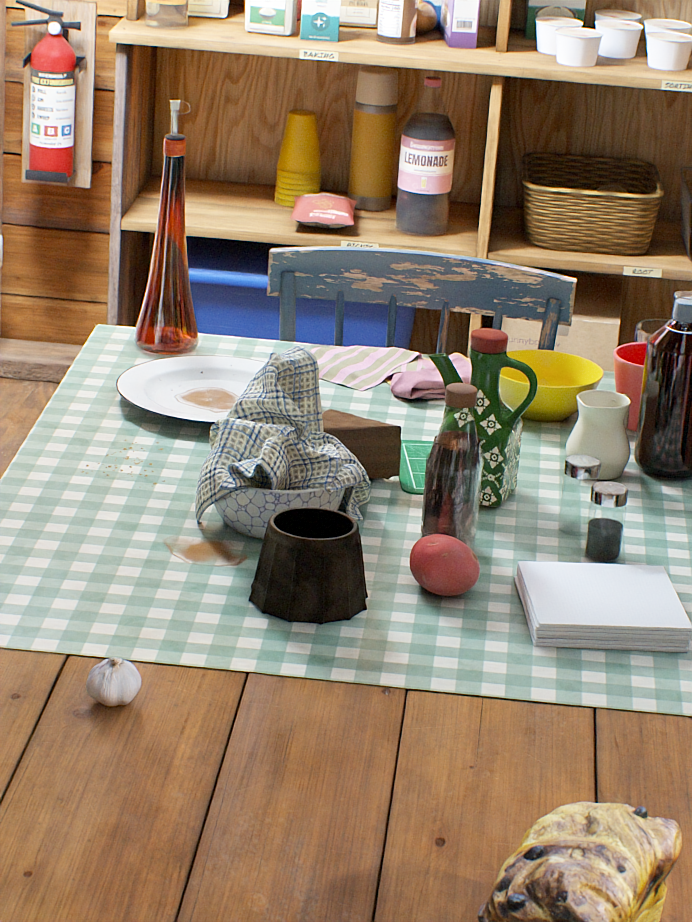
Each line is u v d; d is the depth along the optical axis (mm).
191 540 2716
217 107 5180
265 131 5189
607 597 2582
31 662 2402
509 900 1804
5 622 2482
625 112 5112
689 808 2215
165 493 2843
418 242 4878
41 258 5496
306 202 4908
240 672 2414
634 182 5105
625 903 1819
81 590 2569
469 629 2545
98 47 5317
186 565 2650
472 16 4803
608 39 4829
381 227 4965
